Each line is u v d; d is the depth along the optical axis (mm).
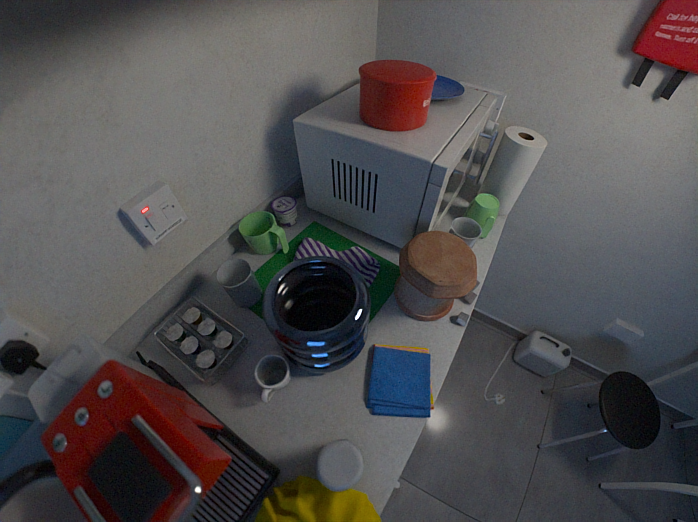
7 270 281
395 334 559
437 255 495
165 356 520
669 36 399
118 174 382
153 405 268
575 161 743
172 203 463
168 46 350
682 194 602
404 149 487
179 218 489
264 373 486
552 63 604
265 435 443
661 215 679
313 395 485
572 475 1057
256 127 584
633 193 696
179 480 225
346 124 546
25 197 274
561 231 926
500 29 612
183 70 391
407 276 492
